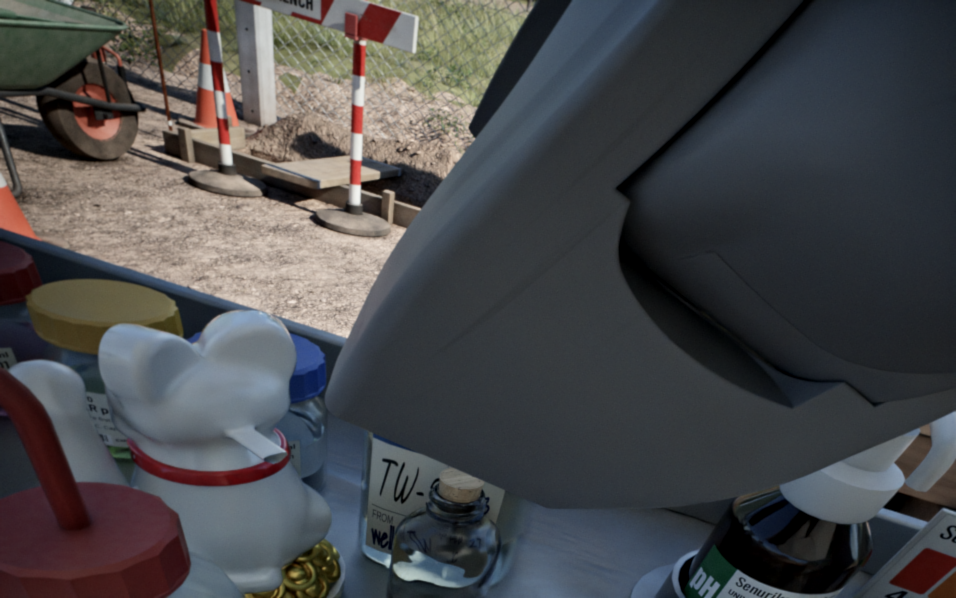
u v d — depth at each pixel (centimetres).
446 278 9.2
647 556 38.6
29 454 13.1
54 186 240.5
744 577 29.2
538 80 8.6
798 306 9.1
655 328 10.0
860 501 26.1
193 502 22.5
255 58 339.9
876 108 6.3
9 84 215.3
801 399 11.6
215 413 20.5
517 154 7.8
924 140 6.2
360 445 40.4
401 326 10.1
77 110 253.0
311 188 290.3
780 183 7.2
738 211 7.7
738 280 9.2
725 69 7.1
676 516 42.3
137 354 18.2
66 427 19.4
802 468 13.1
